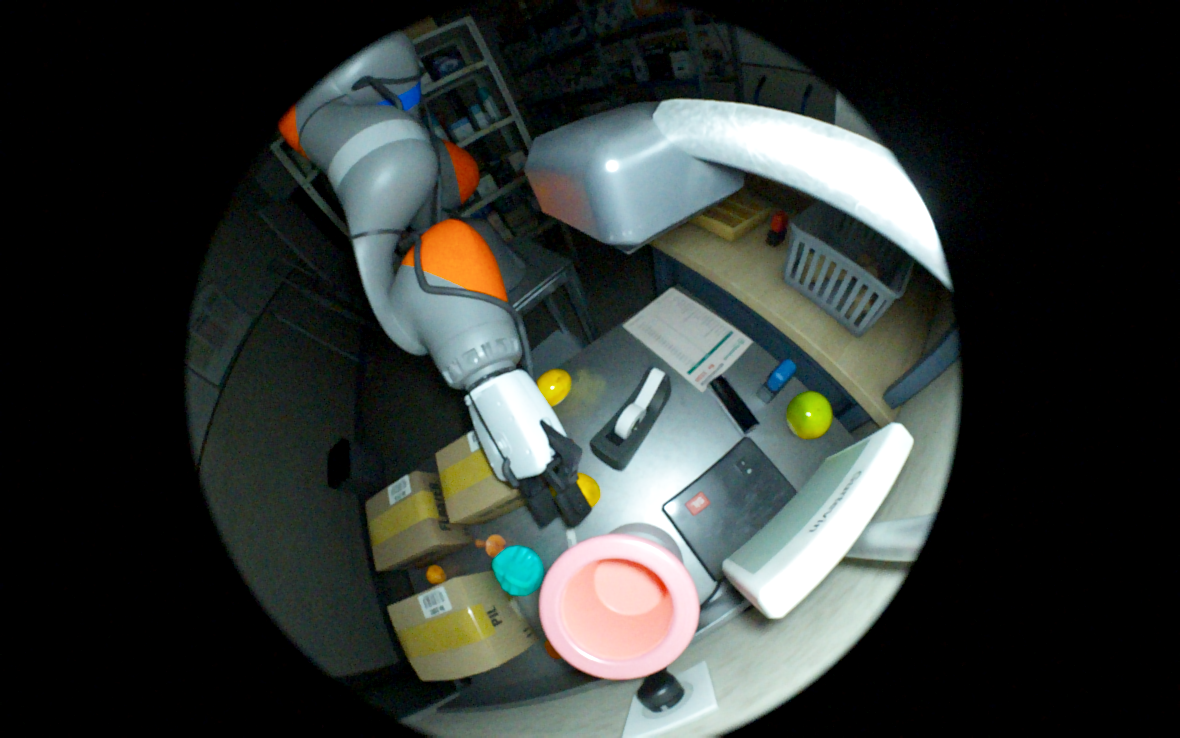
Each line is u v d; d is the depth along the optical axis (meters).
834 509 0.096
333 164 0.164
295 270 1.821
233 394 0.815
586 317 0.959
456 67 0.666
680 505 0.323
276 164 1.309
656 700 0.108
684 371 0.439
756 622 0.164
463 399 1.662
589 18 0.866
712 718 0.072
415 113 0.266
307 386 1.519
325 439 1.464
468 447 0.400
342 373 2.023
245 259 1.113
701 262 0.490
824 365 0.331
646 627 0.174
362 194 0.187
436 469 0.506
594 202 0.081
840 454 0.150
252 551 0.521
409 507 0.355
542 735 0.116
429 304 0.243
